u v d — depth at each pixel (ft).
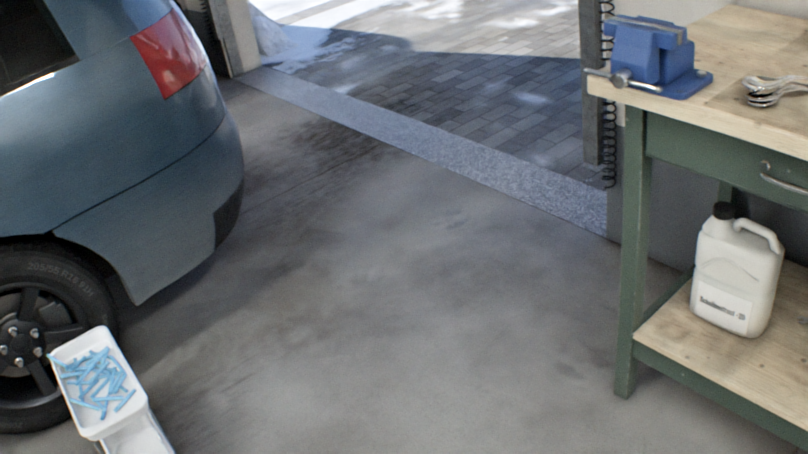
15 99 4.969
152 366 6.758
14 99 4.964
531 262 7.398
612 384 5.729
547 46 13.223
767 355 4.648
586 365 5.977
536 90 11.393
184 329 7.227
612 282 6.899
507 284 7.139
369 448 5.534
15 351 5.654
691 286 5.459
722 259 4.660
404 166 9.710
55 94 5.162
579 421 5.446
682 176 6.317
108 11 5.498
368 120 11.282
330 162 10.160
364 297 7.299
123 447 5.792
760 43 4.257
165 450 5.722
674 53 3.656
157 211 6.076
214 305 7.533
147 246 6.119
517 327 6.553
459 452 5.371
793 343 4.691
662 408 5.397
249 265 8.127
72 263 5.726
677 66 3.725
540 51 13.022
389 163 9.854
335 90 12.712
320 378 6.331
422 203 8.779
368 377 6.262
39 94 5.082
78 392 5.193
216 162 6.592
